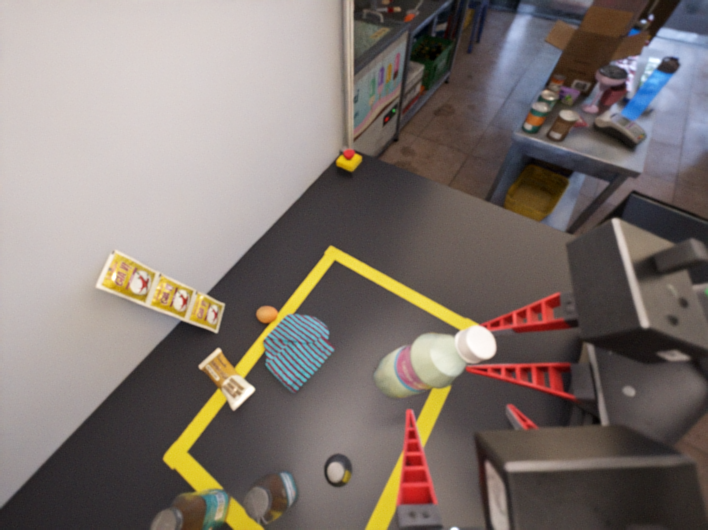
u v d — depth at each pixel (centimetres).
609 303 16.1
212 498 57.9
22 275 50.6
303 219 105.8
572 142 138.9
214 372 77.3
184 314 75.9
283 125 87.4
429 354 33.3
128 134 54.5
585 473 11.0
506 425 70.7
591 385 22.2
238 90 69.6
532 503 11.0
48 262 52.9
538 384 25.3
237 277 94.7
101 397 76.2
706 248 137.8
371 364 79.2
